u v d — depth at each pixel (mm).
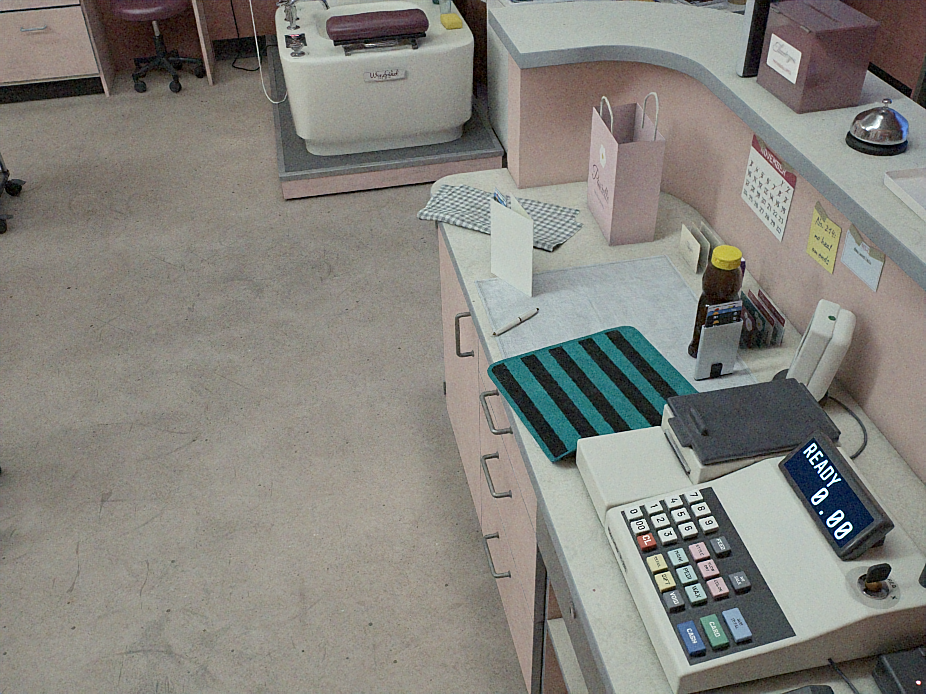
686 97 1706
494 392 1545
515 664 1862
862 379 1313
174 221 3327
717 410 1183
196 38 4513
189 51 4544
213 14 4460
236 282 2999
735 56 1615
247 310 2872
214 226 3290
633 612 1063
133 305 2912
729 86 1512
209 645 1918
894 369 1235
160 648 1916
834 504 1029
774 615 980
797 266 1446
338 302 2892
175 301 2923
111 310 2894
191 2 4406
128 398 2554
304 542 2129
